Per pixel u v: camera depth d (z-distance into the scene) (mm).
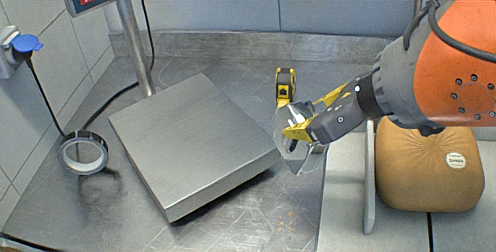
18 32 704
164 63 1121
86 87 1060
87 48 1046
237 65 1073
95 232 724
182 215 699
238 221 717
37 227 741
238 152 743
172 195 685
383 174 611
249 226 706
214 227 712
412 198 582
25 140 827
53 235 724
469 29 293
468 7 303
